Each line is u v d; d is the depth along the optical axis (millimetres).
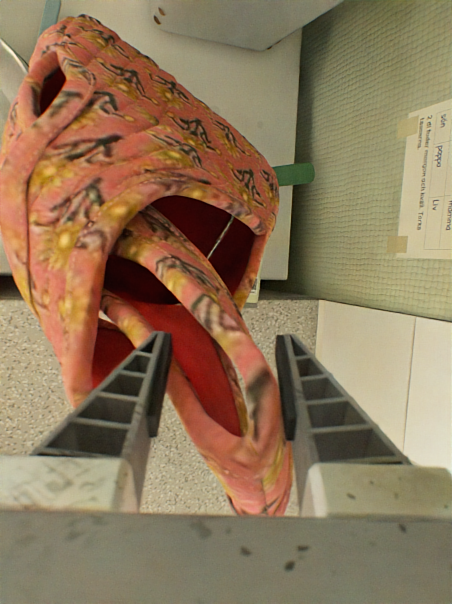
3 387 451
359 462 82
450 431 422
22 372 456
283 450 121
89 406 98
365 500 72
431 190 444
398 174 486
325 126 599
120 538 56
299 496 94
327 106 594
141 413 94
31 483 75
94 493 73
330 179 591
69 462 78
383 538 57
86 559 54
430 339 441
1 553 55
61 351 148
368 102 525
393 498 73
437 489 74
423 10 453
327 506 72
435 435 437
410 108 470
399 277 487
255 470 103
